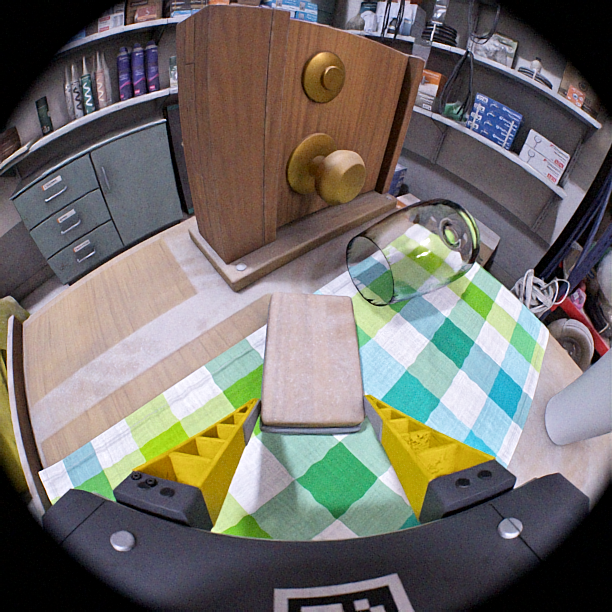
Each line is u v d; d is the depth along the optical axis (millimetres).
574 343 803
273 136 155
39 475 75
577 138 579
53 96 467
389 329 207
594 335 730
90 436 118
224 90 106
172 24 586
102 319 180
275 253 228
